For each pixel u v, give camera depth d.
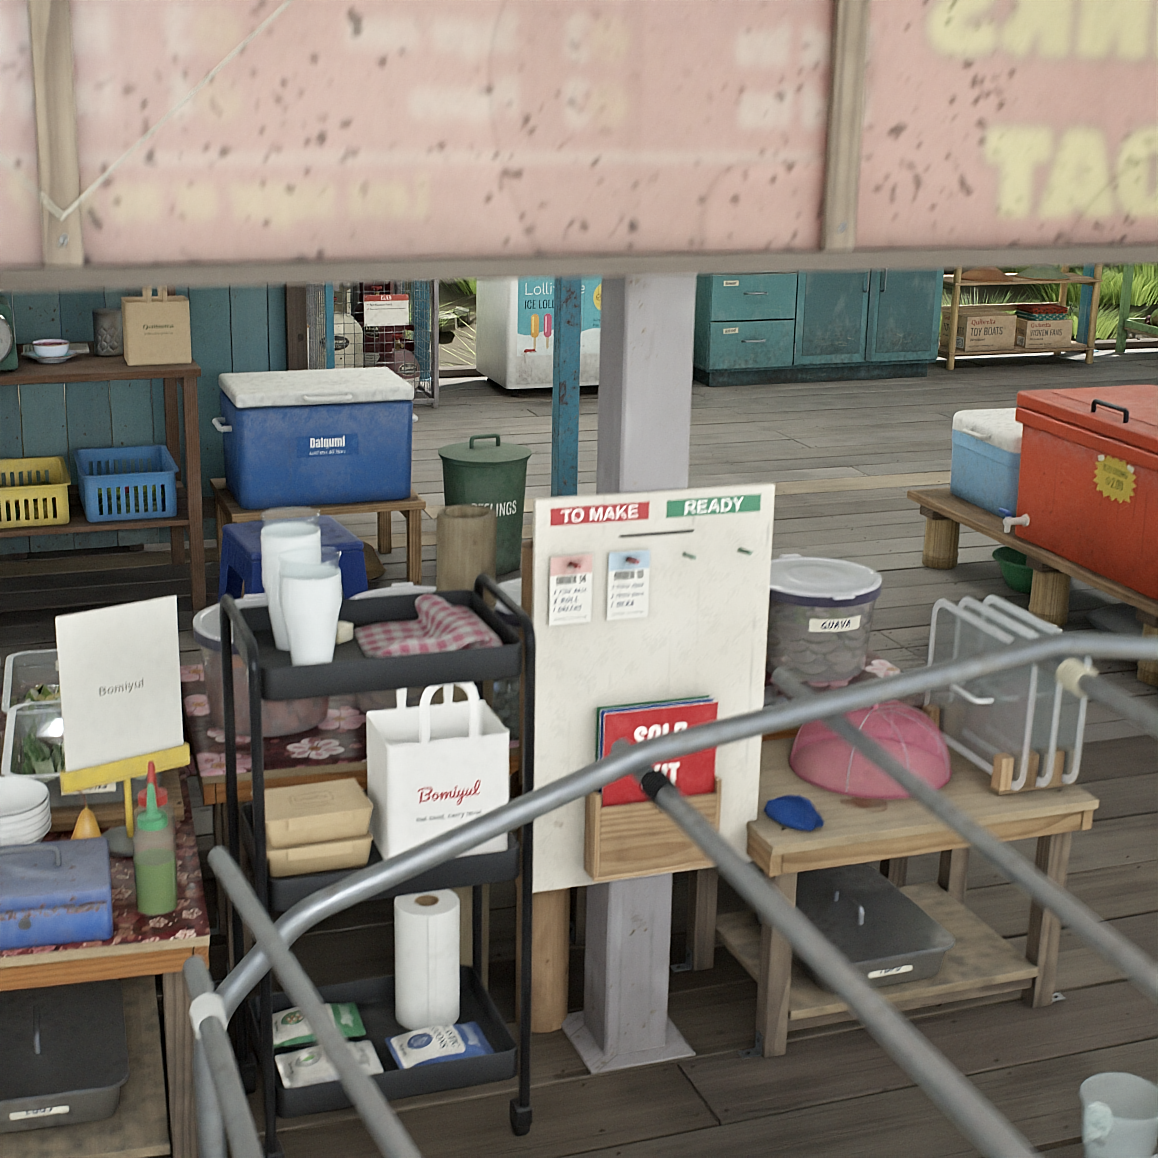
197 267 1.496
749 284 9.314
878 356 9.691
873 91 1.667
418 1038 2.889
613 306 2.813
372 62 1.507
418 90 1.528
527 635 2.660
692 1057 3.165
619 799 2.941
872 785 3.250
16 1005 3.001
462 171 1.562
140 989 3.201
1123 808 4.243
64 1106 2.776
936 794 1.536
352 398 5.621
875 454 7.947
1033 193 1.759
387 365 8.744
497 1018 2.967
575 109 1.581
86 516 5.451
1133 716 1.662
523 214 1.591
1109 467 5.181
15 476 5.687
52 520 5.394
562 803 1.634
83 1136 2.767
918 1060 1.191
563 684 2.893
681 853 3.000
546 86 1.567
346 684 2.579
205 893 3.692
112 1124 2.799
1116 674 5.172
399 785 2.732
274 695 2.547
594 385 9.439
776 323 9.430
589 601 2.858
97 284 1.472
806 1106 3.023
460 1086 2.838
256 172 1.500
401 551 6.277
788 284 9.389
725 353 9.379
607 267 1.618
